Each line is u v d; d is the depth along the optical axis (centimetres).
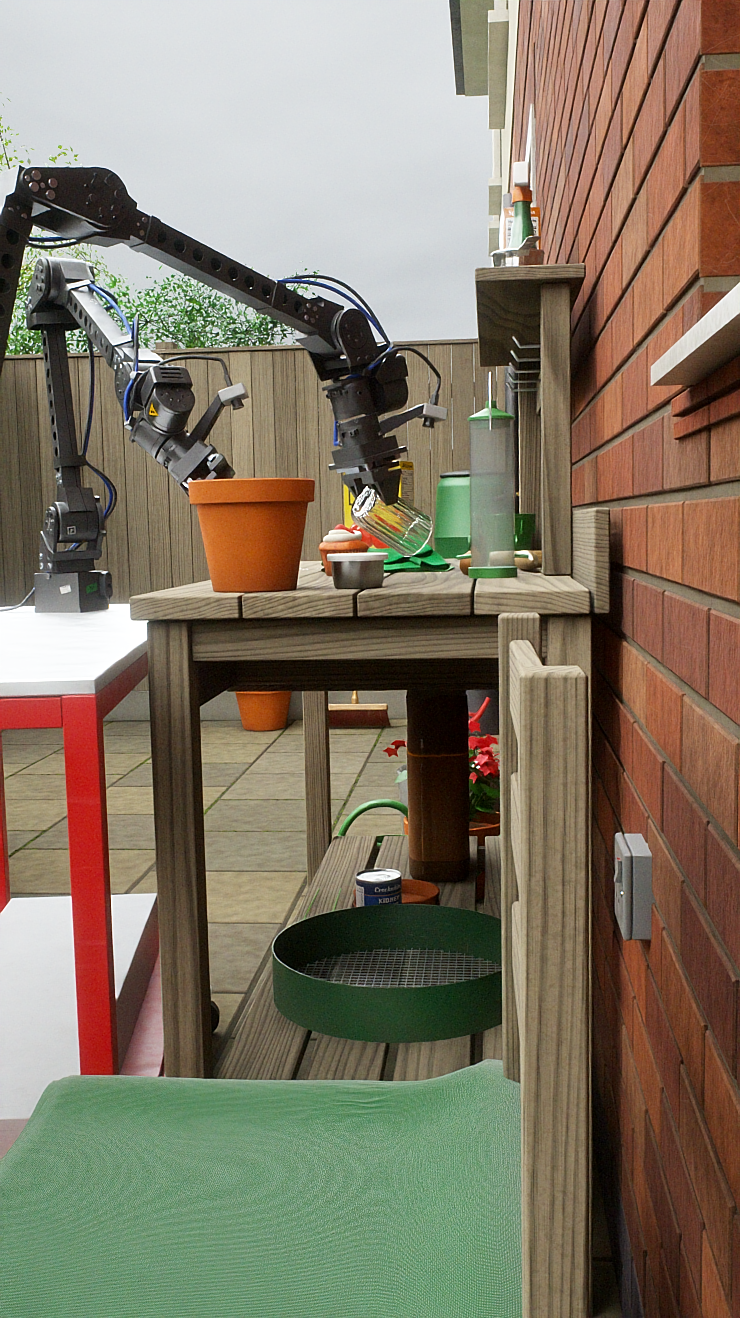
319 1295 83.1
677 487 100.7
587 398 189.9
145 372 173.8
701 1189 92.0
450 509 567.0
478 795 328.3
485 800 326.1
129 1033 184.0
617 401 146.0
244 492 146.8
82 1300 83.0
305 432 615.8
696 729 92.5
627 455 135.9
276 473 619.3
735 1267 79.3
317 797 274.2
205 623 149.3
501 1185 91.8
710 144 88.2
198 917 152.2
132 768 512.5
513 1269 81.6
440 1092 108.8
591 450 184.2
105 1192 96.5
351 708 597.7
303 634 148.3
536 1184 67.9
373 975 192.3
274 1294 83.3
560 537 177.0
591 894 147.3
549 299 173.6
